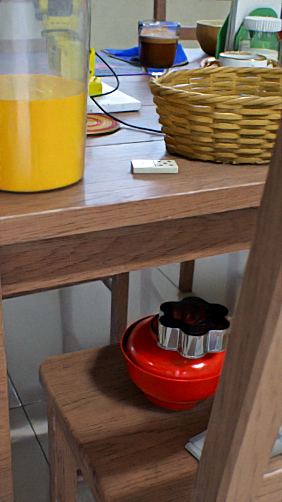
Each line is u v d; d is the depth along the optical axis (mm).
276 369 325
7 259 605
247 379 329
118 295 1508
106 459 676
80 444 695
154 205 585
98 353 852
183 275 1870
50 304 1803
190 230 691
